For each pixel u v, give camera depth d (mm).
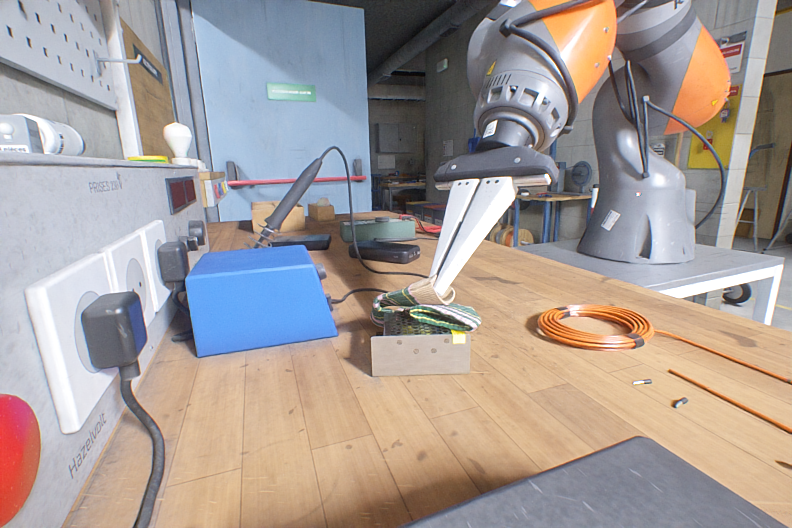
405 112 8716
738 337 385
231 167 2303
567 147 3328
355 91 2559
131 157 705
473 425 267
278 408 292
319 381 328
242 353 382
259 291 376
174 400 307
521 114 402
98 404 252
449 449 245
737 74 2133
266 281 376
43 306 188
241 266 383
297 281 385
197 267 384
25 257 191
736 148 2200
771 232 4921
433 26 4438
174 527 197
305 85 2417
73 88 545
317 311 398
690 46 703
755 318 892
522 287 558
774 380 310
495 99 408
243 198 2400
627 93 785
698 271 767
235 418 282
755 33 2056
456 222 394
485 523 118
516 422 269
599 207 912
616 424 264
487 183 392
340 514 202
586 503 124
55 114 514
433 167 5823
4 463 118
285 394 310
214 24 2152
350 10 2442
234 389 320
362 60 2537
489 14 497
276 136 2408
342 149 2601
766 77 4806
